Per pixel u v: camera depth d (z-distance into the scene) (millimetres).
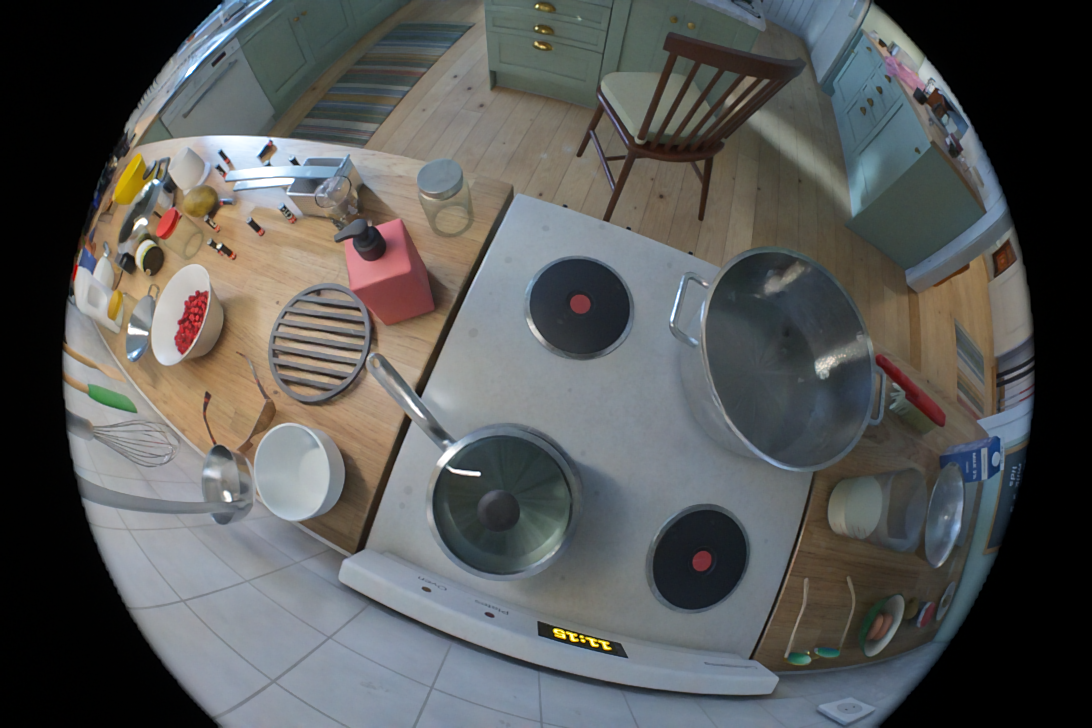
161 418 456
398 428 495
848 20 1333
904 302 1647
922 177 1097
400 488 475
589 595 454
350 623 292
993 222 778
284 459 443
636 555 470
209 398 477
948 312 1680
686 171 1716
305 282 536
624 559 468
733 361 524
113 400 242
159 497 259
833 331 485
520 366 521
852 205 1769
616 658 351
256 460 393
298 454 464
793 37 2359
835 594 456
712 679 336
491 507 343
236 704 101
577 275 548
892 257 1691
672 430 511
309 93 1796
